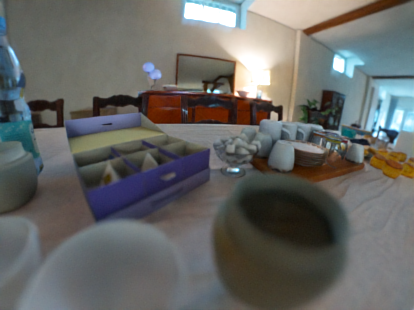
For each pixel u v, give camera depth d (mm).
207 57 2126
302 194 116
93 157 218
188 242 153
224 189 269
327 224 96
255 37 2232
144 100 929
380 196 233
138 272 100
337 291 88
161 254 99
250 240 65
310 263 51
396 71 2575
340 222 73
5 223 68
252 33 2192
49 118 1640
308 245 110
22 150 139
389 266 97
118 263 97
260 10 1968
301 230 122
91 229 86
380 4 1034
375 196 234
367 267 103
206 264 127
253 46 2281
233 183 292
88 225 146
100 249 90
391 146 885
